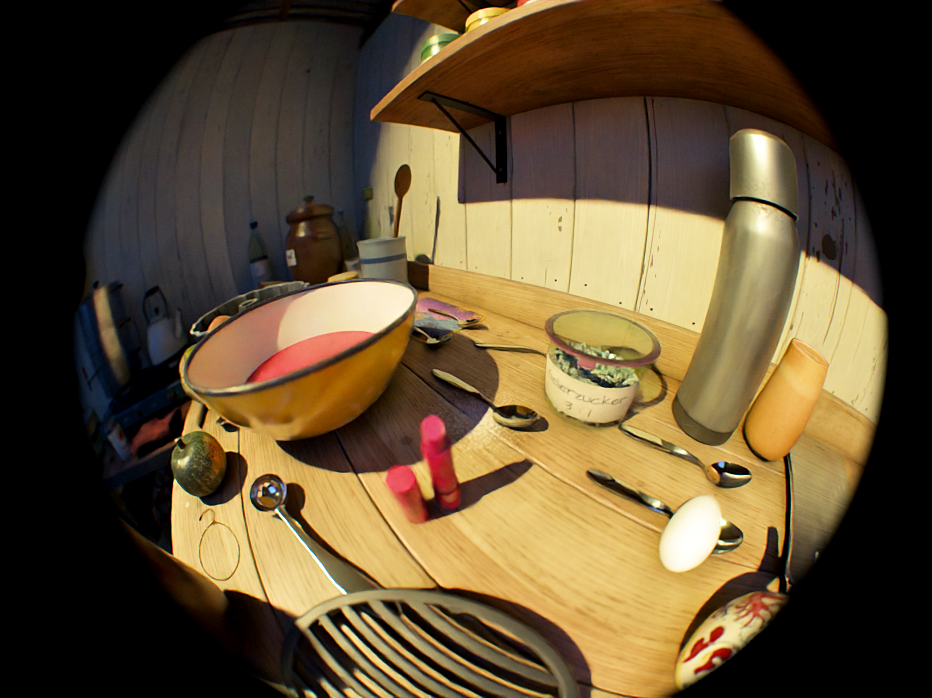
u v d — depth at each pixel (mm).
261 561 74
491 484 168
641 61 103
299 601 60
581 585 88
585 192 300
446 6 177
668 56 75
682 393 197
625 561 96
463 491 163
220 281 599
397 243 518
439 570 105
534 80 196
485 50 138
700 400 167
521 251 421
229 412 102
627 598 70
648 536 107
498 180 391
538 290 396
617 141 233
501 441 208
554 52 131
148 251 276
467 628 69
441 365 323
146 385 255
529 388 276
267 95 410
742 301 120
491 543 124
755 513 74
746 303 116
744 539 62
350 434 209
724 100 87
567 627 63
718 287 148
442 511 146
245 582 50
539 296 398
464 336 398
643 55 92
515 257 435
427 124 345
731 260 126
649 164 221
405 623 62
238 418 108
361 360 152
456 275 538
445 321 452
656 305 281
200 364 141
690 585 57
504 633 65
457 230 522
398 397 263
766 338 105
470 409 247
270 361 253
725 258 134
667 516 110
